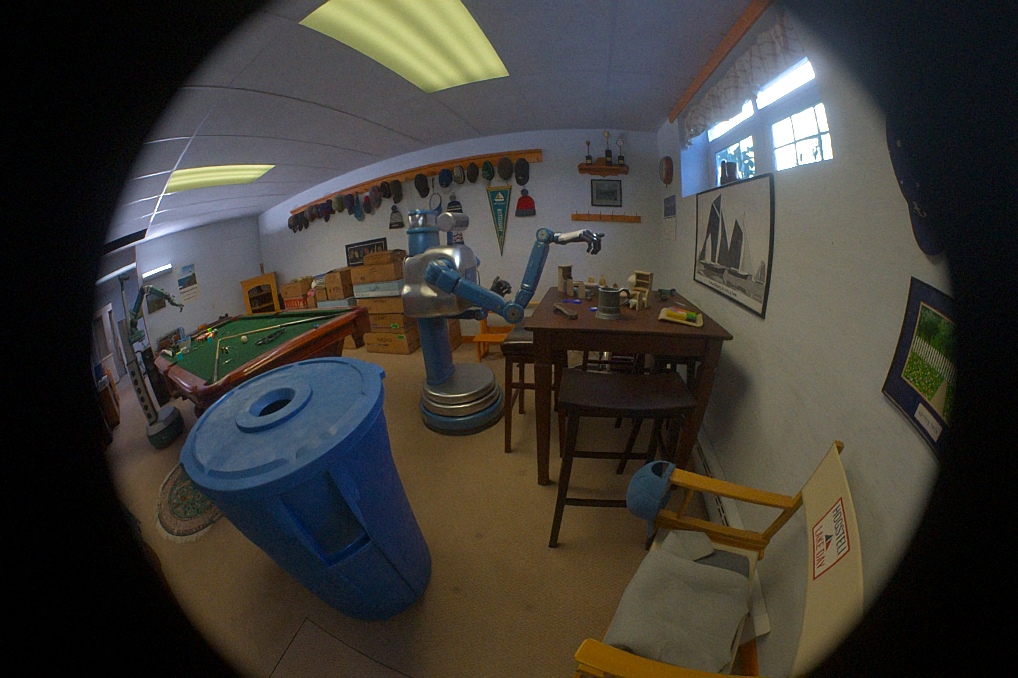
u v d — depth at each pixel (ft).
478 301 4.965
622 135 7.453
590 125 7.274
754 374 3.231
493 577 3.122
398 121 5.910
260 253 12.086
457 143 8.525
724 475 3.665
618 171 7.938
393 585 2.291
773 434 2.594
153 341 5.544
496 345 10.970
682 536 2.091
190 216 5.624
